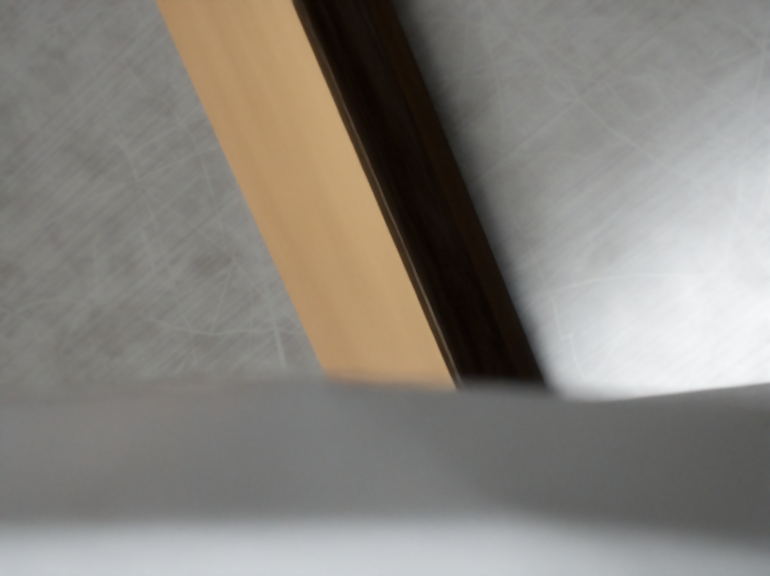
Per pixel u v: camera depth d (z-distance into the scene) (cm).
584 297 32.7
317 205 29.7
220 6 28.3
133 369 34.5
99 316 34.0
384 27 30.1
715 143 31.1
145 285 33.6
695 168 31.3
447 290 30.7
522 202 32.0
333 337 30.8
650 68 30.6
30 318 34.2
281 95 28.9
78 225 33.2
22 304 34.1
